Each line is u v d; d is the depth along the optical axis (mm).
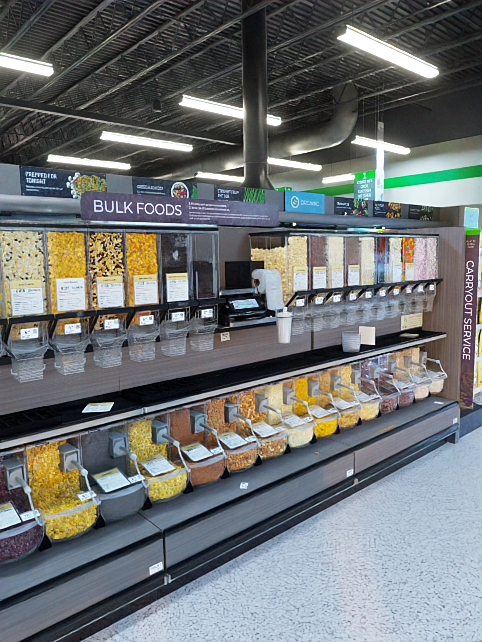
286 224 7130
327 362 2640
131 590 1810
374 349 2932
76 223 2105
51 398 1873
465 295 3444
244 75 8334
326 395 2751
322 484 2533
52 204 4811
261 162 8443
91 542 1838
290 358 2742
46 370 1852
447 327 3516
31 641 1576
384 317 3312
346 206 8243
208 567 2166
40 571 1671
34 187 4946
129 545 1811
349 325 3064
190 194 6181
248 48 8213
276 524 2314
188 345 2272
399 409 3326
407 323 3509
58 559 1737
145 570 1861
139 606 1945
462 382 3523
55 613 1639
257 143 8387
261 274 2472
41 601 1604
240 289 2360
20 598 1550
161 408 1974
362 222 8135
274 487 2286
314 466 2468
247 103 8348
